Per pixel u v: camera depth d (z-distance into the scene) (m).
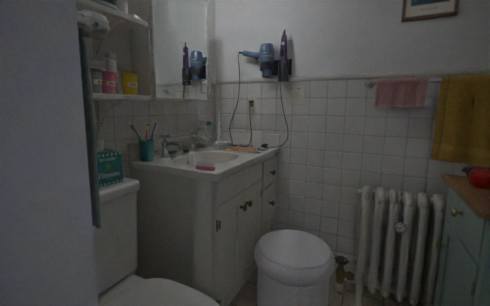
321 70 1.591
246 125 1.866
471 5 1.247
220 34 1.873
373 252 1.380
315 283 1.164
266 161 1.594
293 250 1.278
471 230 0.857
